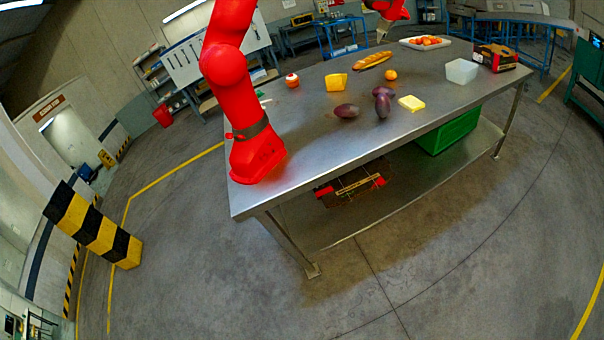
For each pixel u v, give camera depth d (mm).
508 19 1576
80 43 2292
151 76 3997
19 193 1103
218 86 415
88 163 4447
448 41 994
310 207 1212
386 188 1139
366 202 1121
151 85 3904
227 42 444
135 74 3743
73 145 3802
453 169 1060
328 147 619
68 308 1191
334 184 1237
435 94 656
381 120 635
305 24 3991
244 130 565
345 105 656
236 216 552
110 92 3655
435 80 725
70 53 2250
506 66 635
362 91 794
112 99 3804
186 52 2328
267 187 581
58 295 1128
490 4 1735
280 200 567
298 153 640
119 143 4137
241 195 591
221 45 374
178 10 2961
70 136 3585
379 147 560
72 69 2562
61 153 3642
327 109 766
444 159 1129
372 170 1220
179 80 2564
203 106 3316
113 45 2926
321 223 1120
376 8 539
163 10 3013
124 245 1526
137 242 1740
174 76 2489
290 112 831
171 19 3267
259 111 564
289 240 830
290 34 4615
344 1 4250
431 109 604
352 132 634
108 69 3244
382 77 842
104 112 3679
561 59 1917
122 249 1474
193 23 3576
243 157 585
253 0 365
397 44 1156
